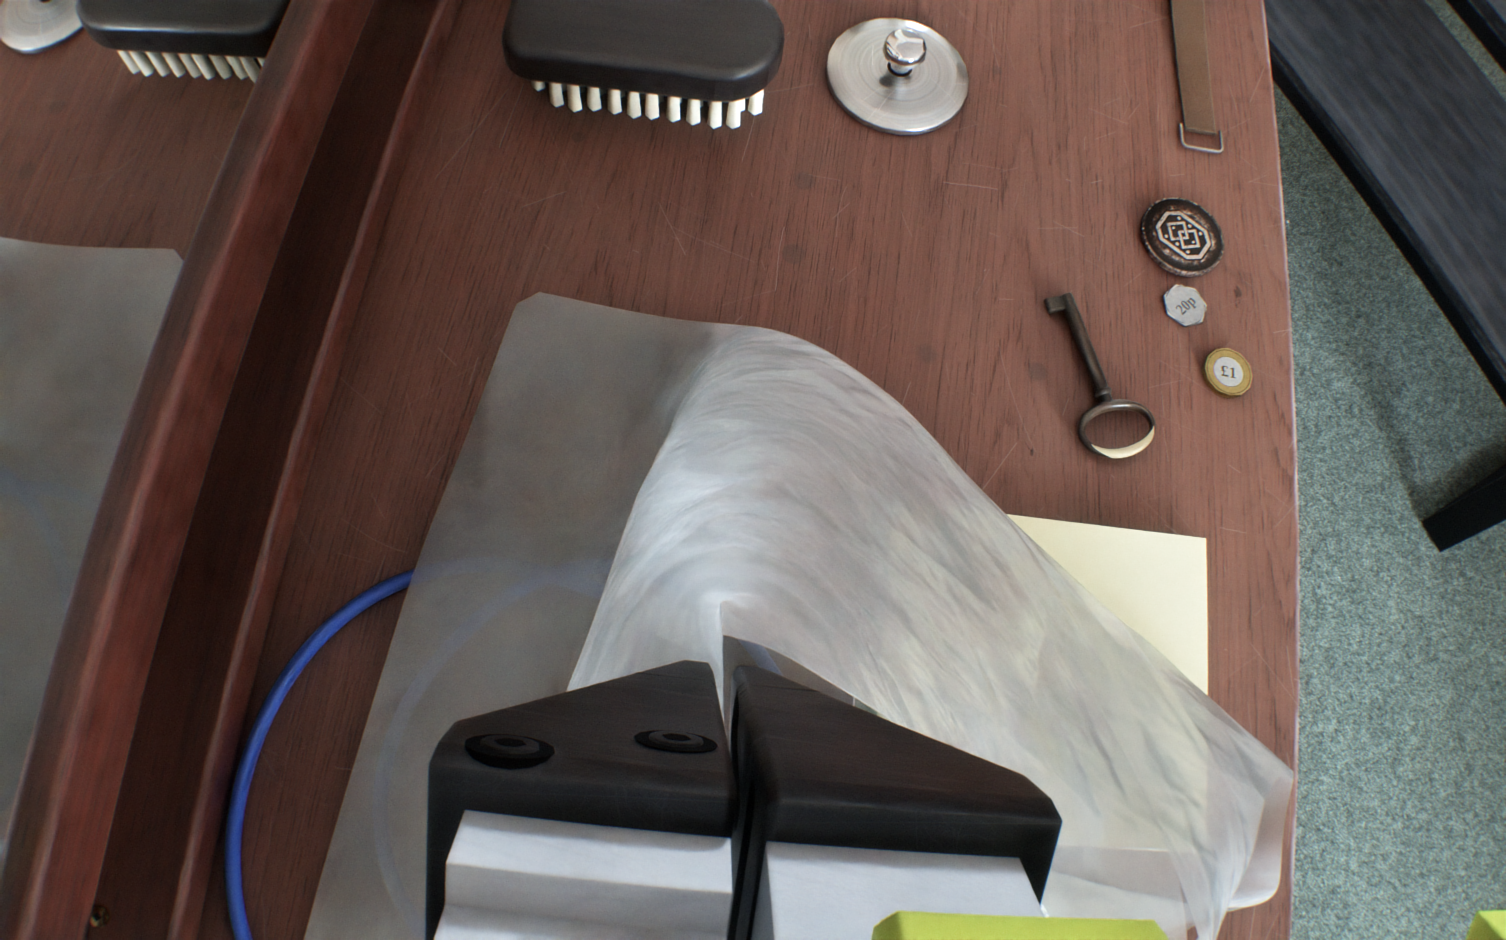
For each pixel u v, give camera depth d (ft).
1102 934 0.262
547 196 1.621
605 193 1.631
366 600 1.379
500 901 0.287
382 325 1.528
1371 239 5.219
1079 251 1.674
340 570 1.407
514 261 1.580
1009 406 1.574
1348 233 5.215
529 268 1.578
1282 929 1.358
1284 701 1.464
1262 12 1.896
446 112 1.656
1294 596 1.517
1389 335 5.036
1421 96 4.344
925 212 1.671
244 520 1.344
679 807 0.313
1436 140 4.267
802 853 0.313
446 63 1.688
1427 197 4.154
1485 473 4.837
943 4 1.818
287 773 1.314
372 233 1.526
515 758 0.310
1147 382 1.609
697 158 1.666
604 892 0.288
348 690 1.357
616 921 0.291
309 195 1.507
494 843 0.295
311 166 1.523
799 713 0.423
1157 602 1.475
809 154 1.687
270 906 1.258
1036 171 1.717
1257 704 1.459
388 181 1.551
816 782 0.327
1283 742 1.444
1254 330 1.659
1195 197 1.732
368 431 1.474
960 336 1.604
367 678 1.365
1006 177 1.707
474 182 1.618
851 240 1.642
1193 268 1.673
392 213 1.589
